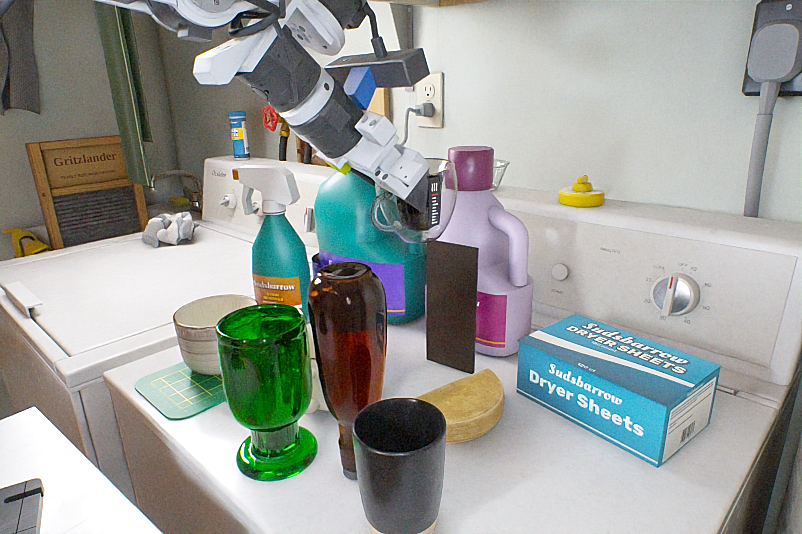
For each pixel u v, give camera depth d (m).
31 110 1.650
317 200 0.873
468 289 0.667
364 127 0.482
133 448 0.736
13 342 0.997
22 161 1.748
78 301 0.984
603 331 0.648
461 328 0.690
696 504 0.481
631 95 0.878
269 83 0.452
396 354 0.758
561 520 0.468
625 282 0.778
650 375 0.551
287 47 0.433
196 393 0.672
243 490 0.514
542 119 0.997
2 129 1.693
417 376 0.701
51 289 1.047
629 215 0.779
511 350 0.737
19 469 0.496
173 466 0.625
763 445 0.573
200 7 0.384
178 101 1.980
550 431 0.585
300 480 0.524
